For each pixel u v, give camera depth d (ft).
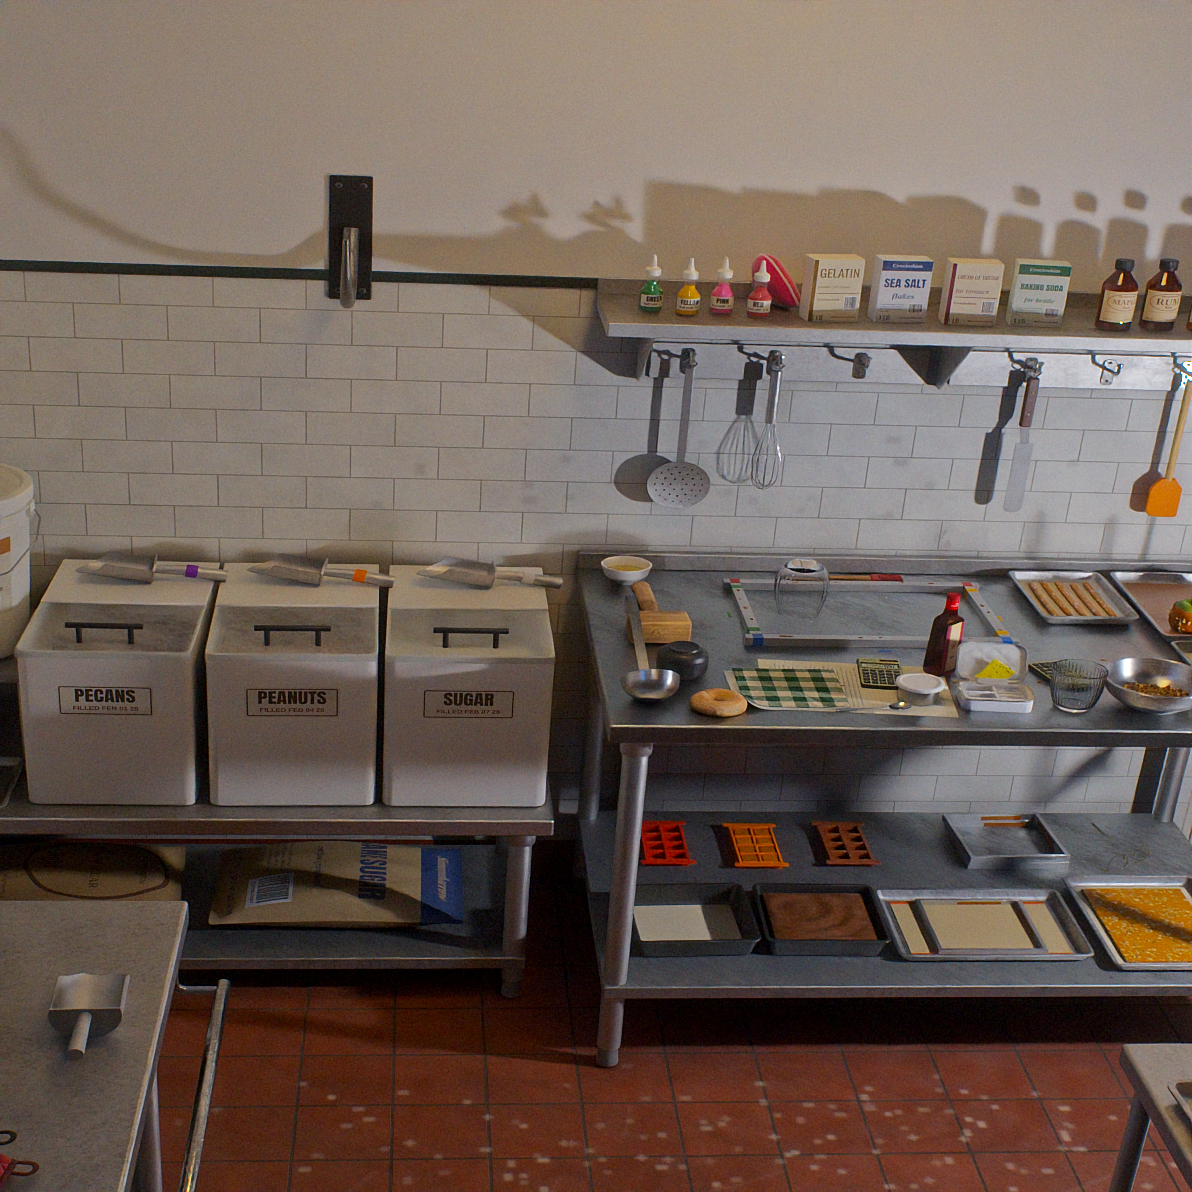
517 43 10.822
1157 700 10.462
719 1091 11.314
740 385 11.902
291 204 11.157
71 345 11.458
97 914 7.968
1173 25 11.052
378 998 12.042
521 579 11.897
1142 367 12.028
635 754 10.407
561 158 11.149
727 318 11.075
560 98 10.985
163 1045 11.472
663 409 11.939
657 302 11.078
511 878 11.672
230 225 11.188
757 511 12.322
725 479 12.198
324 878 12.144
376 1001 12.011
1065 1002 12.377
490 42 10.808
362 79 10.851
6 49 10.629
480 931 12.190
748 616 11.571
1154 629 11.841
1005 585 12.434
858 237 11.509
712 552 12.413
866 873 12.543
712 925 11.821
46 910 7.978
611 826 12.973
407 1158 10.605
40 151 10.906
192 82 10.789
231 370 11.607
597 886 12.220
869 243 11.532
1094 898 12.320
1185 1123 7.184
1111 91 11.207
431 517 12.169
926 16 10.922
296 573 11.673
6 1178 6.338
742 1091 11.325
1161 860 12.902
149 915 7.981
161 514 12.019
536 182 11.205
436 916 12.040
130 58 10.702
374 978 12.250
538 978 12.341
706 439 12.057
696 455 12.104
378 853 12.503
